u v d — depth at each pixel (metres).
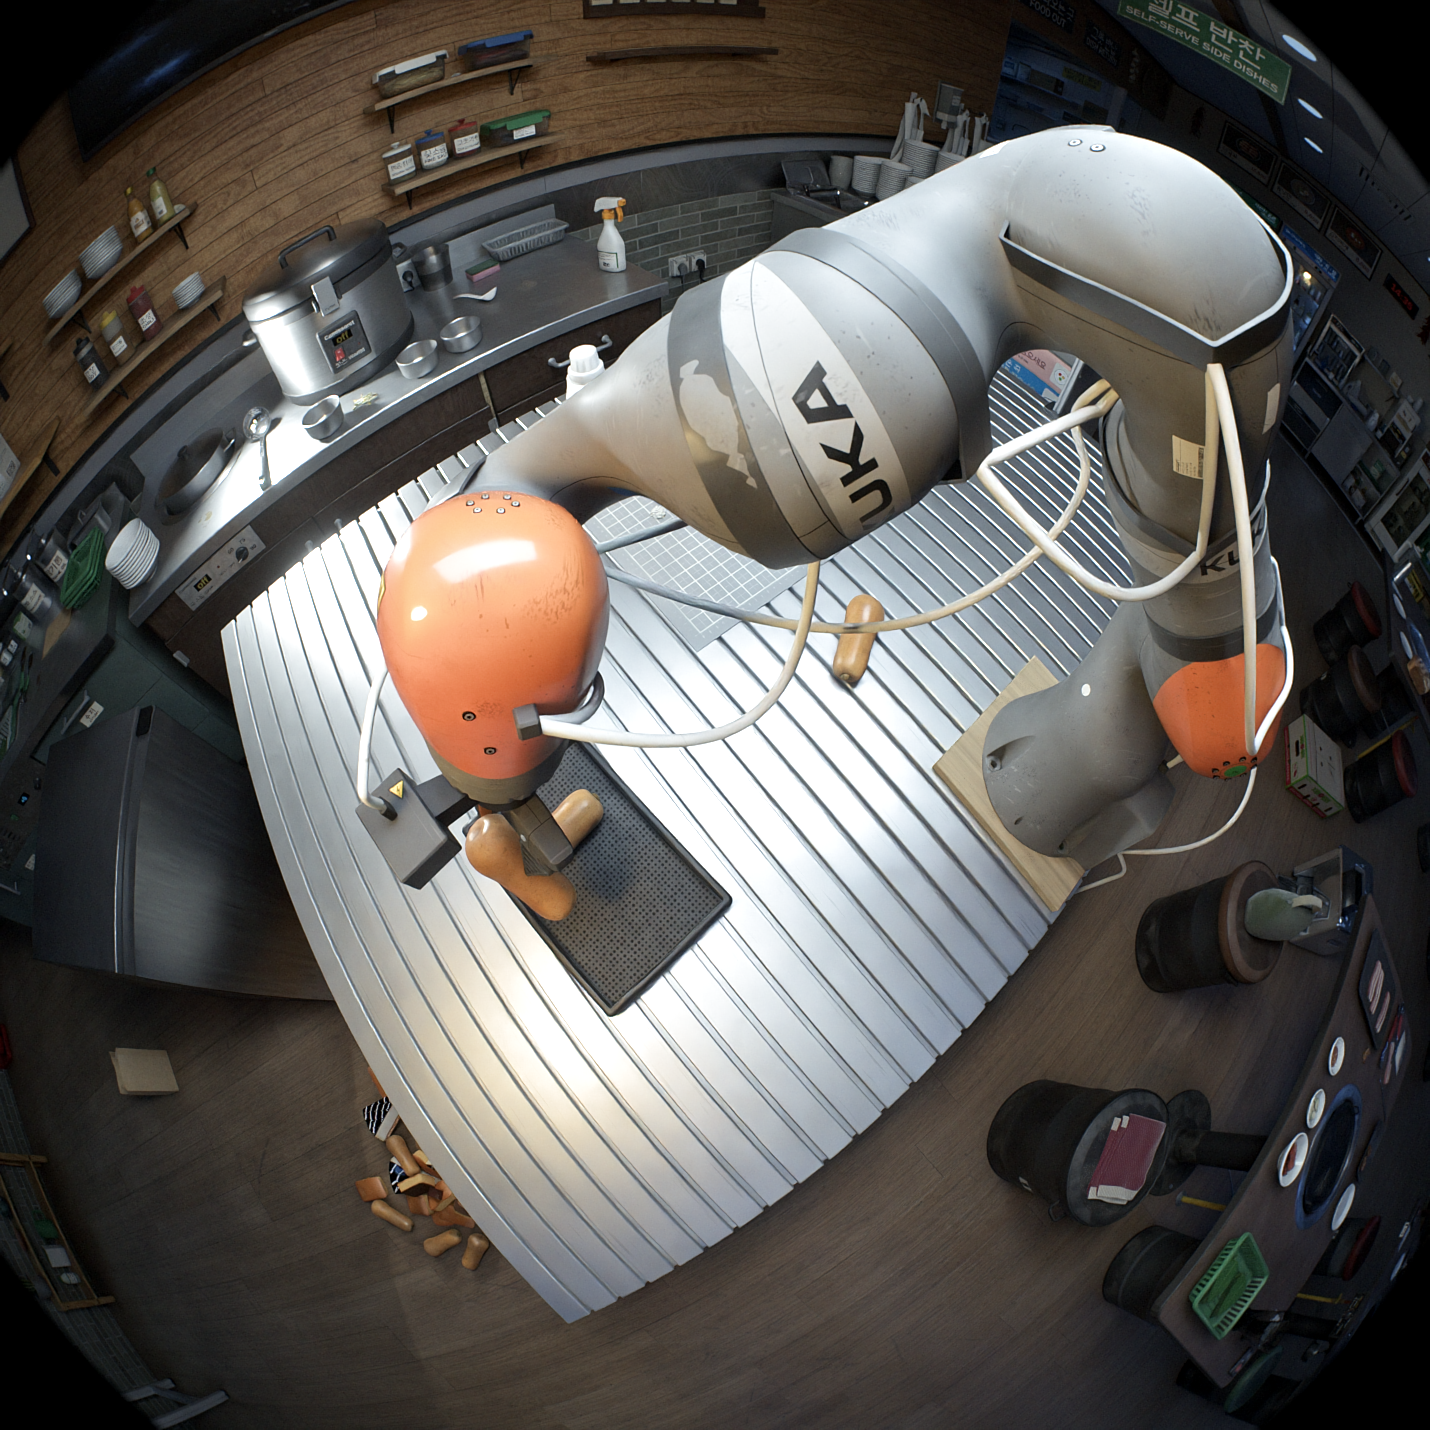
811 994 0.652
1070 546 0.958
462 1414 0.687
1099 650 0.552
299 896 0.673
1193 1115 1.085
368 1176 1.079
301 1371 0.610
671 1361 0.887
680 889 0.689
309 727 0.783
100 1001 1.117
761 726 0.795
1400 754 1.154
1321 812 1.481
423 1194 1.044
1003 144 0.168
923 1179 1.139
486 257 1.394
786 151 1.661
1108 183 0.119
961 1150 1.167
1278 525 2.297
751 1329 0.945
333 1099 1.169
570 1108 0.586
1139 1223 0.957
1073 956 1.380
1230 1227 0.438
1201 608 0.305
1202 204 0.095
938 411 0.190
